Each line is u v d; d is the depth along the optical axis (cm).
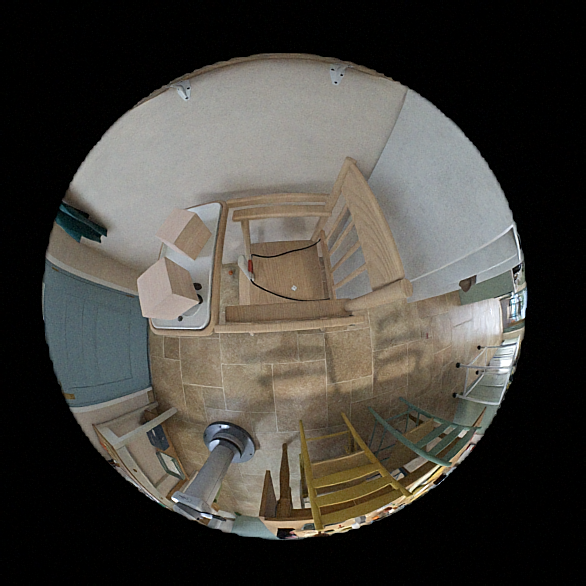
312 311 35.0
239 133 25.6
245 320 34.7
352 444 82.8
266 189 49.1
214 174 38.4
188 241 31.0
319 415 91.4
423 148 13.9
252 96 14.6
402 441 43.1
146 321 105.8
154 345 102.9
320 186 48.3
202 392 95.4
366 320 107.3
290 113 20.8
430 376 92.8
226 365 100.8
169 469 53.2
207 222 39.3
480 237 9.9
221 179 41.2
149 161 23.5
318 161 37.2
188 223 28.2
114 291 70.8
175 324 32.6
